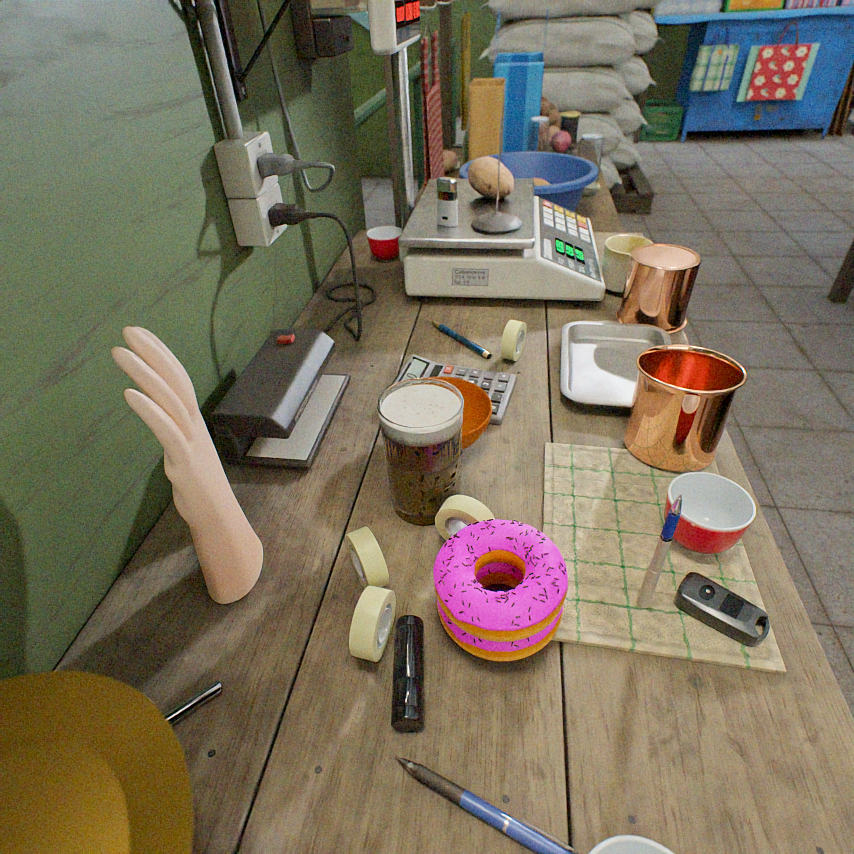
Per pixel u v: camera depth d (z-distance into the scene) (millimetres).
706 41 4788
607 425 670
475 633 404
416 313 923
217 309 678
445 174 1879
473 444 654
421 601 490
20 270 406
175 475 398
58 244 438
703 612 451
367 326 894
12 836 222
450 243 858
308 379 656
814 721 400
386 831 359
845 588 1458
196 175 617
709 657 434
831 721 399
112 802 230
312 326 901
